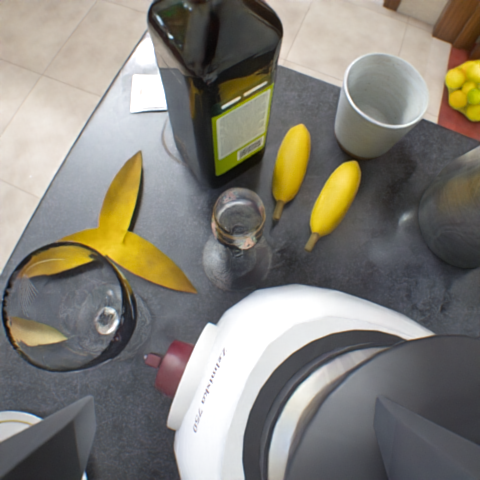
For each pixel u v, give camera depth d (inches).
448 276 16.72
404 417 3.81
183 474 9.49
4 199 48.84
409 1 65.64
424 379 4.91
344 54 63.09
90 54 58.69
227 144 14.14
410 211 17.72
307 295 10.71
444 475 2.99
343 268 16.45
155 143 17.79
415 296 16.26
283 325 9.46
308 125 18.89
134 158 17.29
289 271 16.20
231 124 13.15
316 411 4.81
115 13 62.19
